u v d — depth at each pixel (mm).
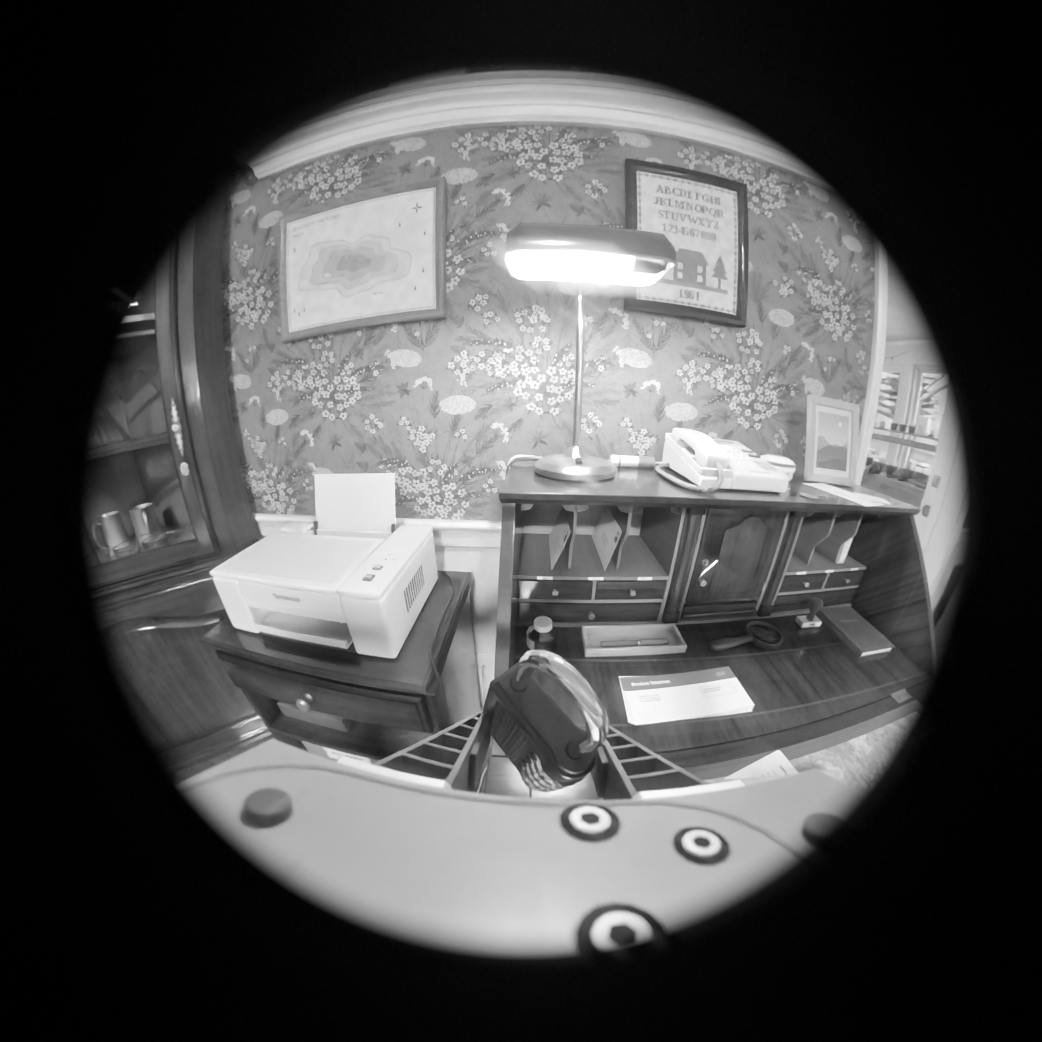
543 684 481
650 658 528
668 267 387
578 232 334
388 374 694
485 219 563
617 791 61
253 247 562
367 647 504
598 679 488
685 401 692
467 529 799
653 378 678
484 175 522
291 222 530
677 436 614
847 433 572
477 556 854
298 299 610
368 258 579
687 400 690
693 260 560
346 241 561
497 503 799
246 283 598
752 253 549
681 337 640
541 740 79
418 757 64
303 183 508
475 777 73
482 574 873
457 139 485
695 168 484
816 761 285
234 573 477
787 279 561
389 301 620
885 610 490
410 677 481
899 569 466
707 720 391
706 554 560
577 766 73
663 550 611
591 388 694
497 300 631
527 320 646
